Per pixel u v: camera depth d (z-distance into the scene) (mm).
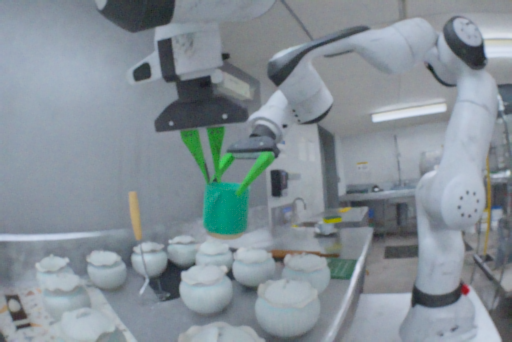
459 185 211
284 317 299
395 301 432
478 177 201
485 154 223
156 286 544
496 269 737
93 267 443
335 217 1128
